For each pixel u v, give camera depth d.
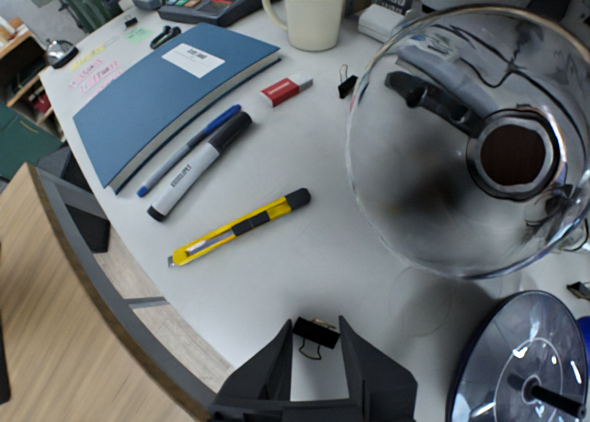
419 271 0.158
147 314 0.951
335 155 0.190
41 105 0.969
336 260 0.162
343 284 0.156
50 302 0.122
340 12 0.196
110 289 0.160
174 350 0.899
